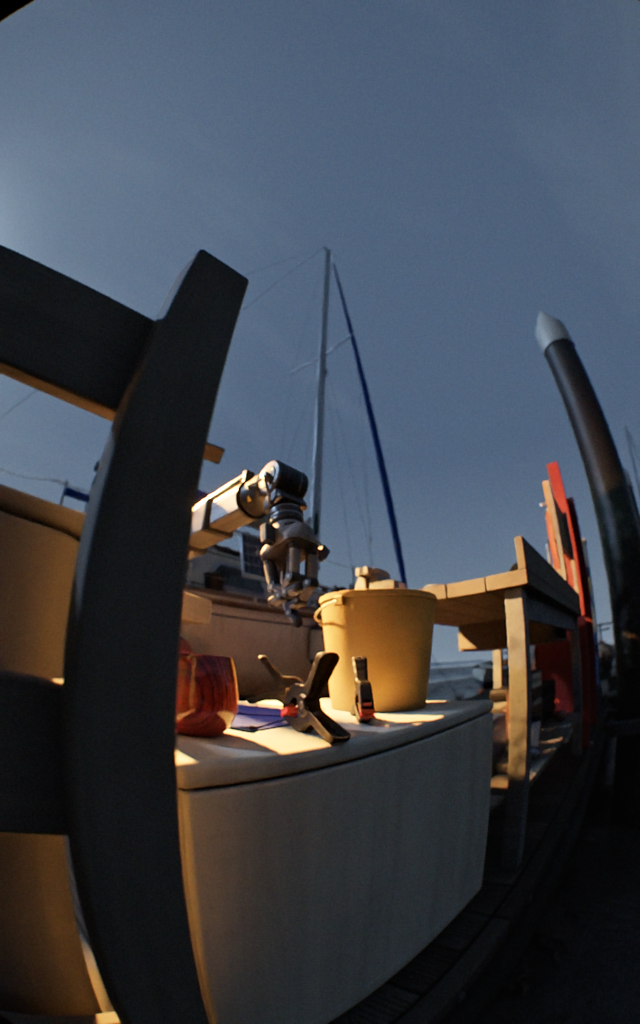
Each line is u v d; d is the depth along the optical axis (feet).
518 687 2.756
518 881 1.872
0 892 0.303
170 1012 0.232
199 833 0.798
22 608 0.622
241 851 0.862
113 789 0.439
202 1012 0.270
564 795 3.487
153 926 0.352
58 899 0.407
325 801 1.171
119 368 0.778
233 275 0.957
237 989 0.559
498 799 3.882
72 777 0.405
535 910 1.568
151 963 0.297
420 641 2.472
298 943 0.816
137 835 0.431
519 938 1.280
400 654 2.380
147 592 0.605
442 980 0.924
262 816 0.968
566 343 11.418
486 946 1.165
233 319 0.919
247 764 1.006
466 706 2.297
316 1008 0.666
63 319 0.666
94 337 0.731
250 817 0.937
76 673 0.470
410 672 2.373
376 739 1.476
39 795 0.417
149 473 0.660
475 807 2.024
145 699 0.543
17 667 0.577
